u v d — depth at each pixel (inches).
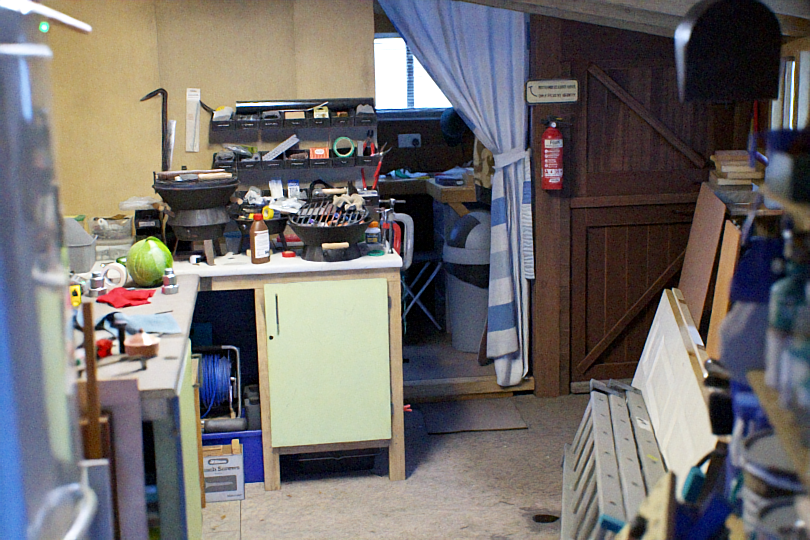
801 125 176.47
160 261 157.05
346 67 191.03
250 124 184.30
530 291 243.06
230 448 177.98
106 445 105.34
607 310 225.77
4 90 65.79
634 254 224.42
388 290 175.08
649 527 81.98
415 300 260.94
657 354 174.18
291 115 185.70
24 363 68.04
